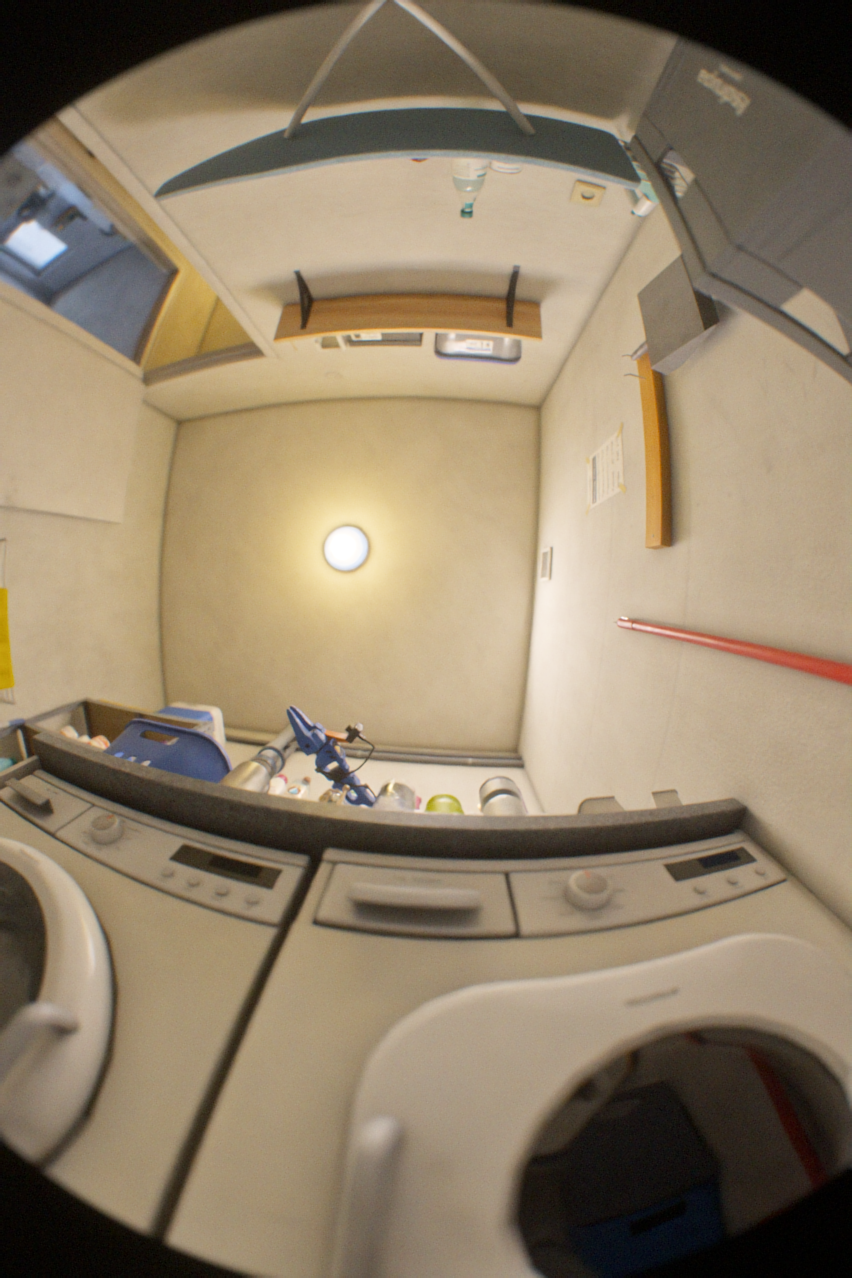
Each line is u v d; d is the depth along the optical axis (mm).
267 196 415
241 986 204
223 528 1965
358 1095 104
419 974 239
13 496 719
